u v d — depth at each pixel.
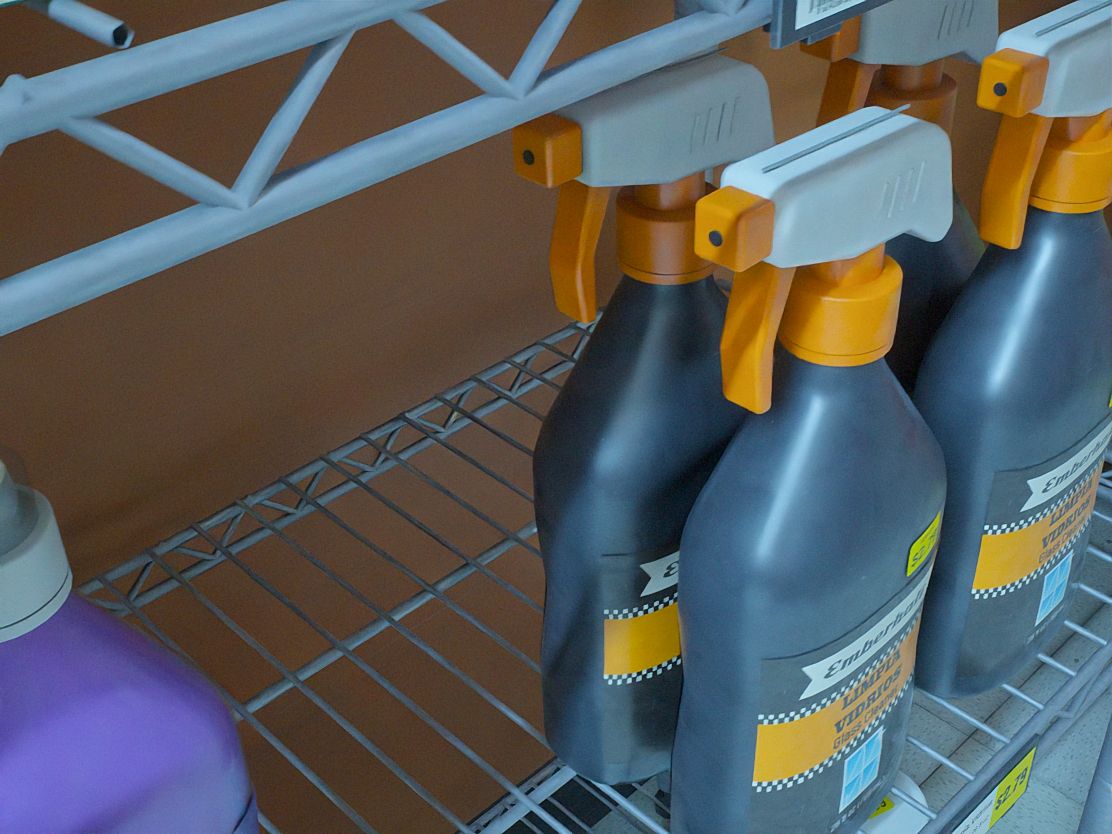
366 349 0.751
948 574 0.531
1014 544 0.520
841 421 0.403
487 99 0.211
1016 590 0.535
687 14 0.756
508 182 0.777
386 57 0.681
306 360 0.724
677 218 0.425
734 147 0.431
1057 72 0.418
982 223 0.458
